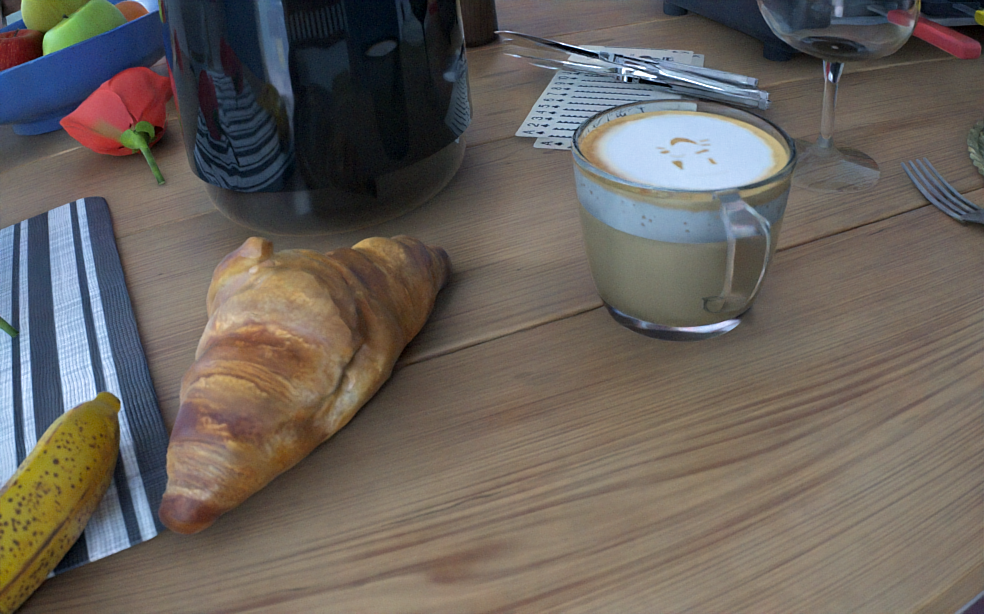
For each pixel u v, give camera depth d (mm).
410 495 243
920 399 257
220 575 221
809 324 297
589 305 319
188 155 369
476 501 240
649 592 208
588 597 208
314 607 211
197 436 223
